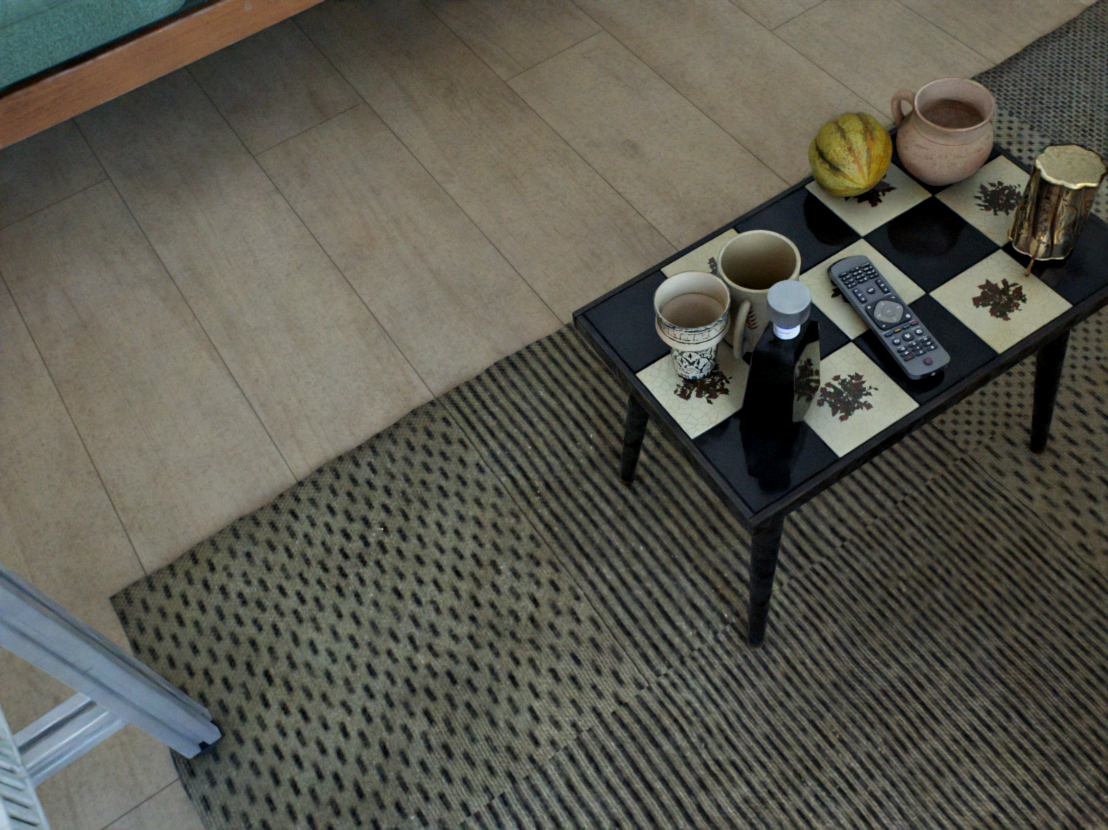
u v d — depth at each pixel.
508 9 2.151
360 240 1.823
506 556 1.447
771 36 2.027
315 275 1.786
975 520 1.414
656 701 1.315
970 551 1.390
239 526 1.515
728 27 2.055
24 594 0.971
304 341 1.706
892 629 1.340
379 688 1.359
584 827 1.240
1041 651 1.308
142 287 1.806
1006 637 1.321
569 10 2.131
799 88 1.938
